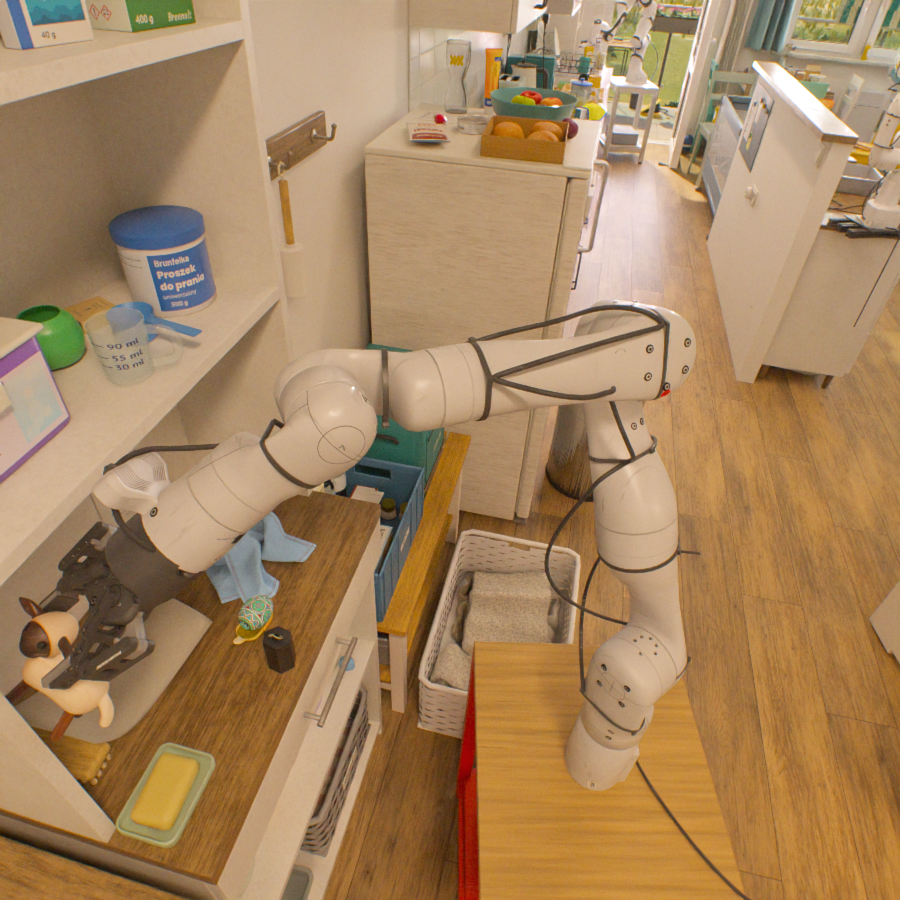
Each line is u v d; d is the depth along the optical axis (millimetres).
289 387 492
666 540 681
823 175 2457
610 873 864
